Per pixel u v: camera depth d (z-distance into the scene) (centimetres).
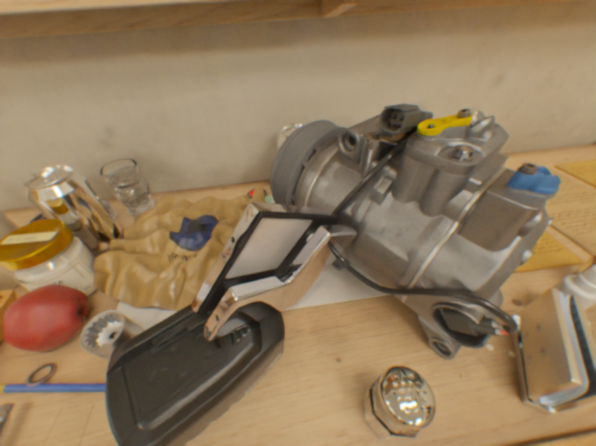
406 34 37.3
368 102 43.4
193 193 48.9
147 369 20.3
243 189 49.2
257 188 41.1
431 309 18.9
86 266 31.0
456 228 17.5
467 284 16.7
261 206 15.0
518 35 39.5
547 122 51.4
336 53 37.7
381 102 43.8
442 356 24.8
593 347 19.2
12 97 35.9
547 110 49.4
